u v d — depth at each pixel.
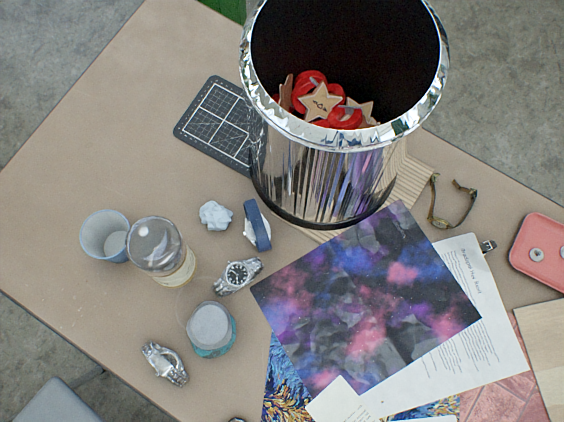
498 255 0.811
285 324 0.787
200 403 0.760
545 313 0.777
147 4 0.952
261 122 0.589
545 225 0.818
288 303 0.796
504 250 0.813
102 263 0.820
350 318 0.786
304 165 0.612
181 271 0.671
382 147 0.562
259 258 0.773
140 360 0.778
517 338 0.775
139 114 0.891
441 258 0.808
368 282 0.799
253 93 0.562
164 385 0.768
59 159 0.871
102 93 0.904
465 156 0.857
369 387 0.759
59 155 0.873
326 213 0.760
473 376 0.761
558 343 0.767
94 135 0.882
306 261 0.813
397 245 0.815
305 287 0.801
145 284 0.810
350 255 0.810
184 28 0.936
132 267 0.818
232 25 0.936
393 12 0.640
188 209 0.842
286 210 0.803
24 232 0.837
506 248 0.814
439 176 0.849
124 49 0.927
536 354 0.764
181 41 0.929
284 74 0.768
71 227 0.838
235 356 0.777
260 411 0.755
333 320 0.786
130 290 0.808
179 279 0.695
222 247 0.823
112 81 0.910
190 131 0.877
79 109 0.896
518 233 0.808
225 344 0.727
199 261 0.818
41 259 0.824
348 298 0.793
